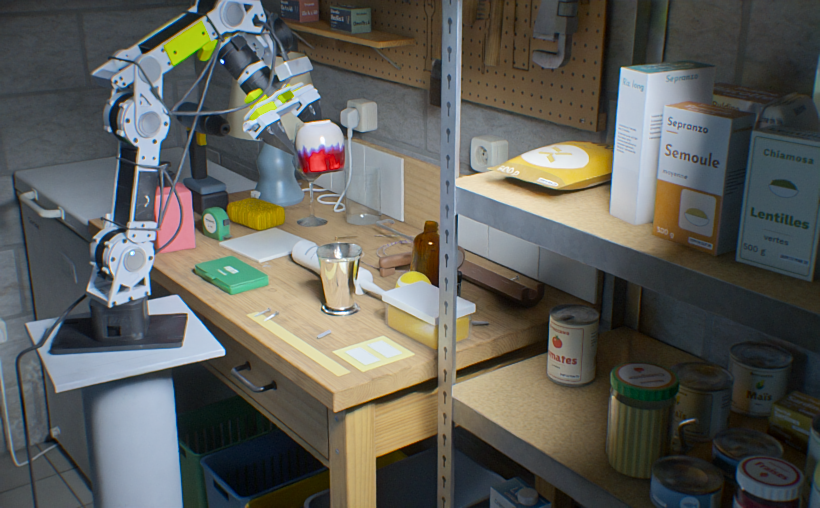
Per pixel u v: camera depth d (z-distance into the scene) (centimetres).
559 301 187.3
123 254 167.8
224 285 191.5
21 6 274.3
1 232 287.3
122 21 290.7
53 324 180.8
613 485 134.5
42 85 282.8
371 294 190.8
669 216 122.1
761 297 107.3
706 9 156.3
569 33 169.3
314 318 180.4
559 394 157.8
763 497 117.3
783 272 112.5
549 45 180.3
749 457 122.5
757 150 111.4
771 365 149.3
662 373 134.9
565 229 129.0
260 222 223.8
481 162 201.9
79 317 183.5
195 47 168.2
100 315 169.8
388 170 230.5
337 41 235.7
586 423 149.5
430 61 208.9
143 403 173.5
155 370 173.5
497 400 156.0
